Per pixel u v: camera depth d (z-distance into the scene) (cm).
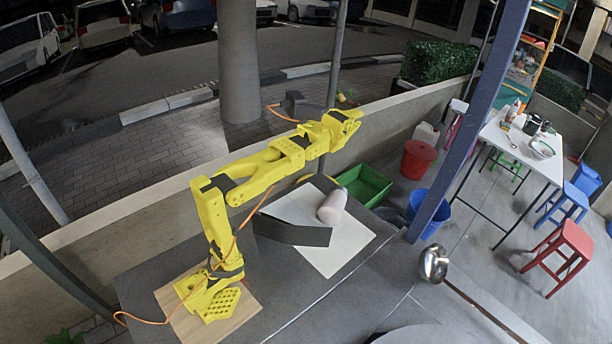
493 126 145.8
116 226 88.6
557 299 123.7
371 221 61.0
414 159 195.6
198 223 122.3
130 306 38.4
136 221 95.0
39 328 73.8
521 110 171.0
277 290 45.7
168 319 34.1
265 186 32.8
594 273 136.8
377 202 179.3
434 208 47.5
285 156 35.8
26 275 62.8
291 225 49.6
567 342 98.6
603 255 150.9
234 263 37.4
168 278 44.3
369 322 42.1
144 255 106.9
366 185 199.9
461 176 222.7
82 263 82.8
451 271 51.0
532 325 112.1
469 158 249.5
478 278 140.3
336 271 49.9
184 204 109.6
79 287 75.9
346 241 55.9
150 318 37.6
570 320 109.9
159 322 35.9
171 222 109.4
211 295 38.3
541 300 124.7
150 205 96.5
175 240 116.9
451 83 274.6
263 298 44.2
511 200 202.3
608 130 230.9
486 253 155.7
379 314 43.3
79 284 77.2
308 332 40.1
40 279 68.6
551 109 342.1
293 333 39.7
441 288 47.8
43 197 69.2
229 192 29.6
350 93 334.7
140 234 99.6
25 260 63.3
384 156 234.4
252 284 46.1
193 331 36.6
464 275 50.2
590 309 112.9
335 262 51.5
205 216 32.1
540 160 119.4
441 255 51.0
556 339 102.0
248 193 30.9
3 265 57.8
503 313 42.6
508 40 26.1
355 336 40.0
